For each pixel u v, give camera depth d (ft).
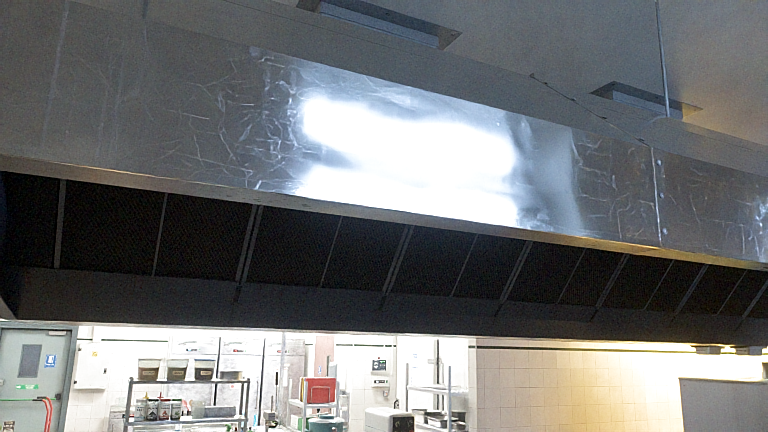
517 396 19.480
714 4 6.927
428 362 23.689
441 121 2.999
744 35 7.583
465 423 19.511
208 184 2.391
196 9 2.893
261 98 2.560
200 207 5.063
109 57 2.294
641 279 7.730
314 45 3.072
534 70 8.653
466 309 6.835
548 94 4.359
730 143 5.496
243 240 5.374
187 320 5.623
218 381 15.242
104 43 2.296
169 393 27.961
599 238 3.359
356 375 25.937
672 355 23.378
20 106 2.116
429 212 2.848
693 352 23.997
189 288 5.410
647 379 22.461
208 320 5.705
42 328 28.498
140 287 5.230
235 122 2.483
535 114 3.428
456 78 3.632
